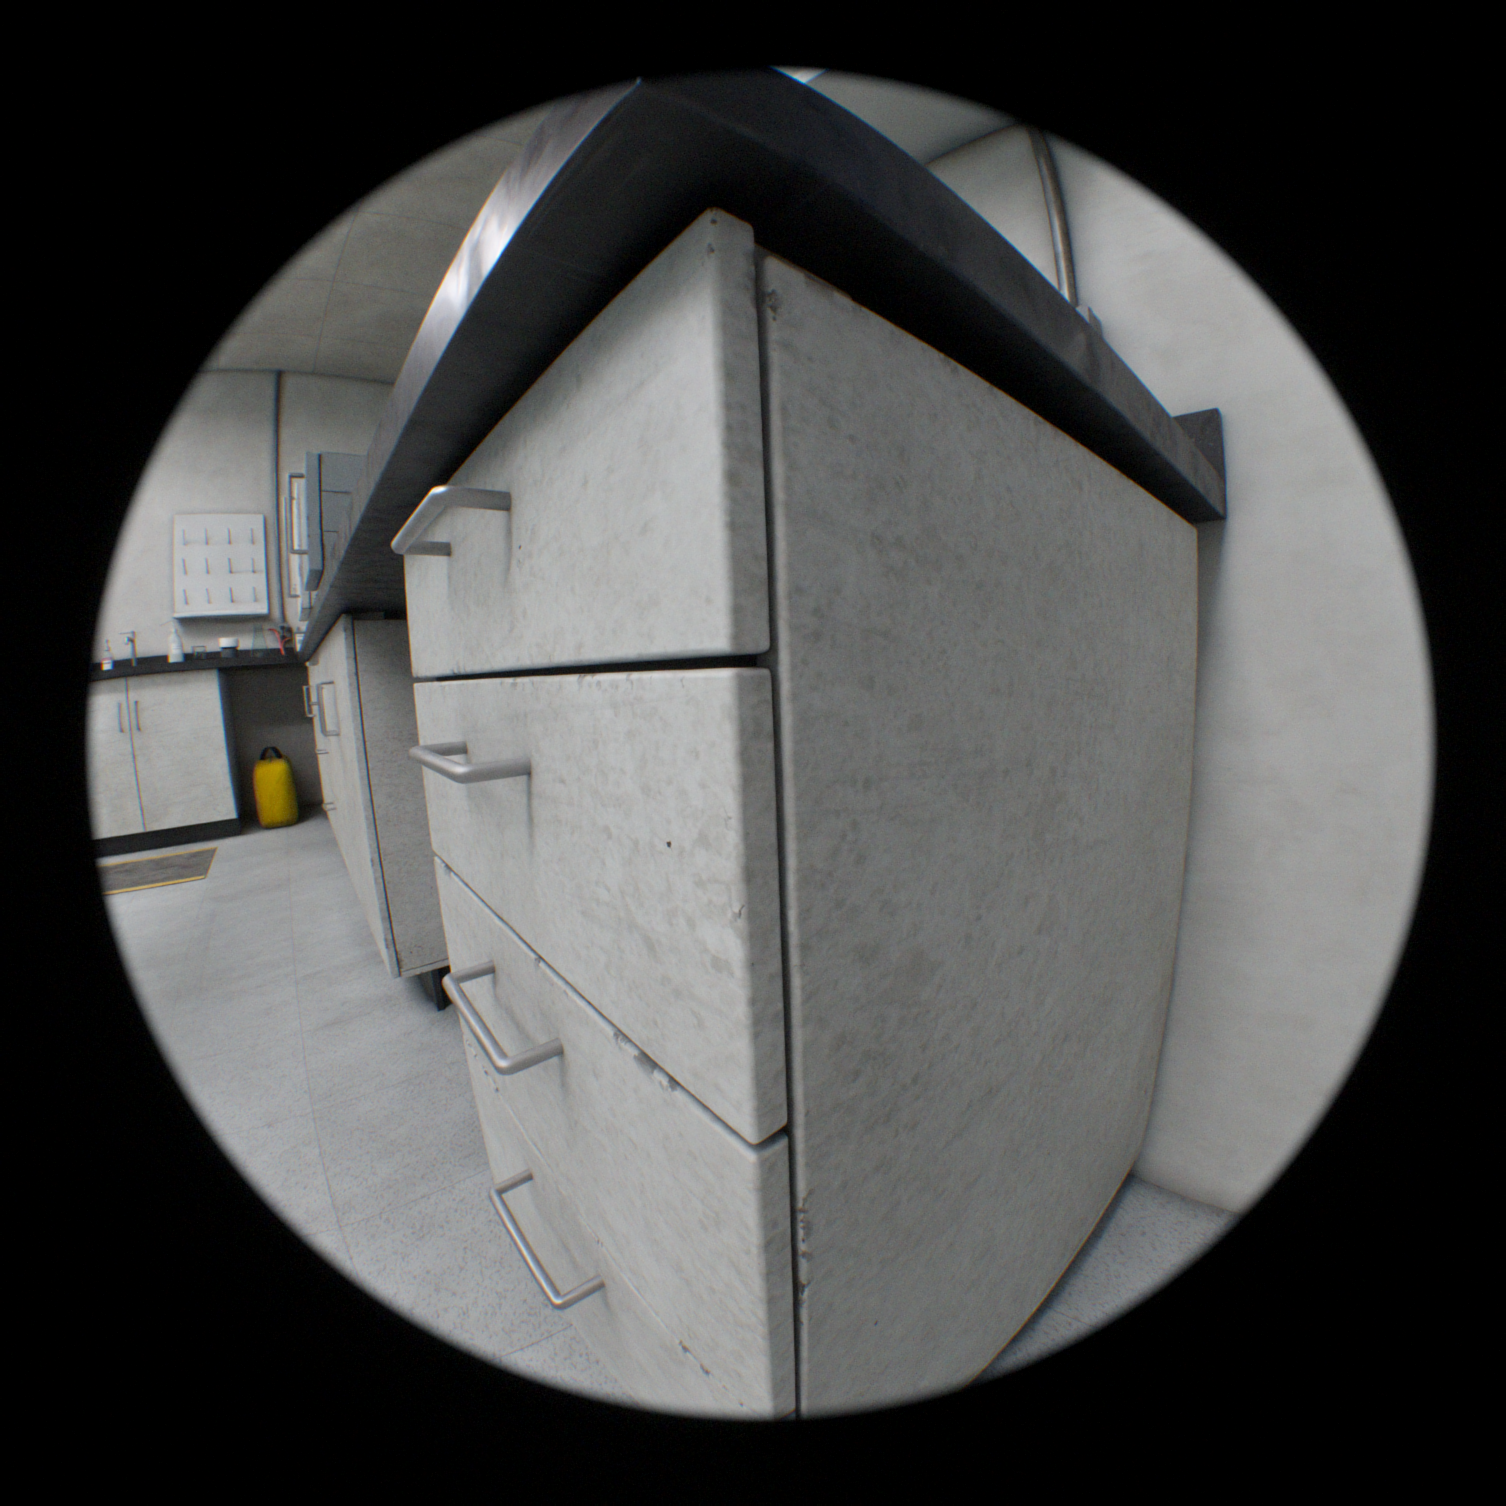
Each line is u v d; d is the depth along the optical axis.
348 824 1.517
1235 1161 0.609
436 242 2.230
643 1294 0.304
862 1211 0.238
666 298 0.175
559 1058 0.342
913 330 0.242
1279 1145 0.566
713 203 0.162
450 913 0.534
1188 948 0.655
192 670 2.468
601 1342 0.411
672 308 0.174
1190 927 0.652
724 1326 0.233
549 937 0.323
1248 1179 0.592
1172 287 0.567
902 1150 0.255
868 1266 0.248
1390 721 0.480
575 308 0.215
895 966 0.236
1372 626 0.484
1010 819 0.295
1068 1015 0.386
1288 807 0.565
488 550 0.328
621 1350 0.371
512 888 0.365
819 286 0.181
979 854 0.276
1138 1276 0.550
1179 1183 0.665
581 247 0.178
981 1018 0.294
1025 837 0.309
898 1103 0.248
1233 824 0.609
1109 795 0.400
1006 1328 0.416
